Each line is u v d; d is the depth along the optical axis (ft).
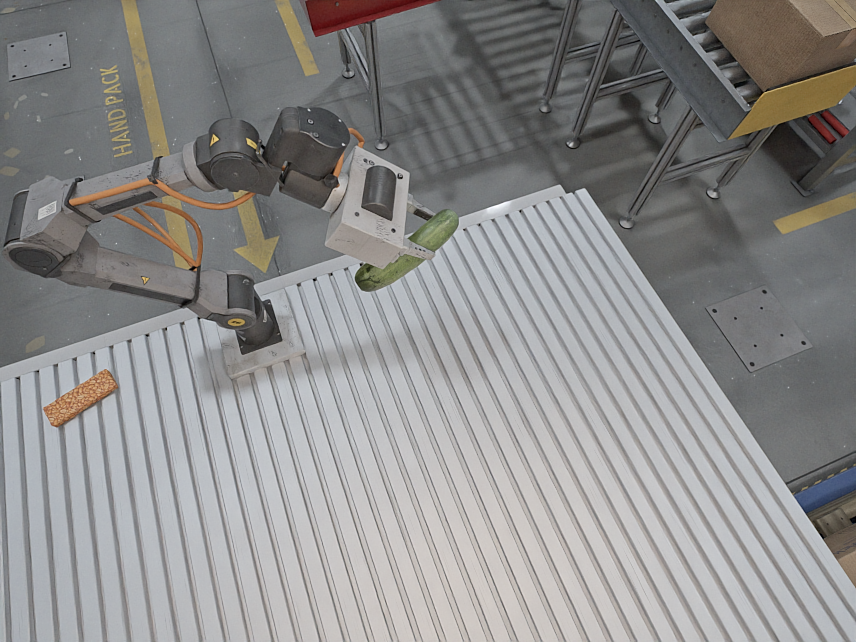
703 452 2.927
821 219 6.884
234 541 2.664
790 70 4.434
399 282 3.349
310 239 6.664
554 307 3.280
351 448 2.882
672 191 7.070
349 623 2.509
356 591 2.604
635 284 3.380
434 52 8.264
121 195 1.844
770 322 6.191
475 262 3.422
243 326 2.759
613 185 7.106
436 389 3.034
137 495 2.758
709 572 2.623
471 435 2.956
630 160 7.307
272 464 2.837
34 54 8.130
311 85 7.906
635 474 2.870
